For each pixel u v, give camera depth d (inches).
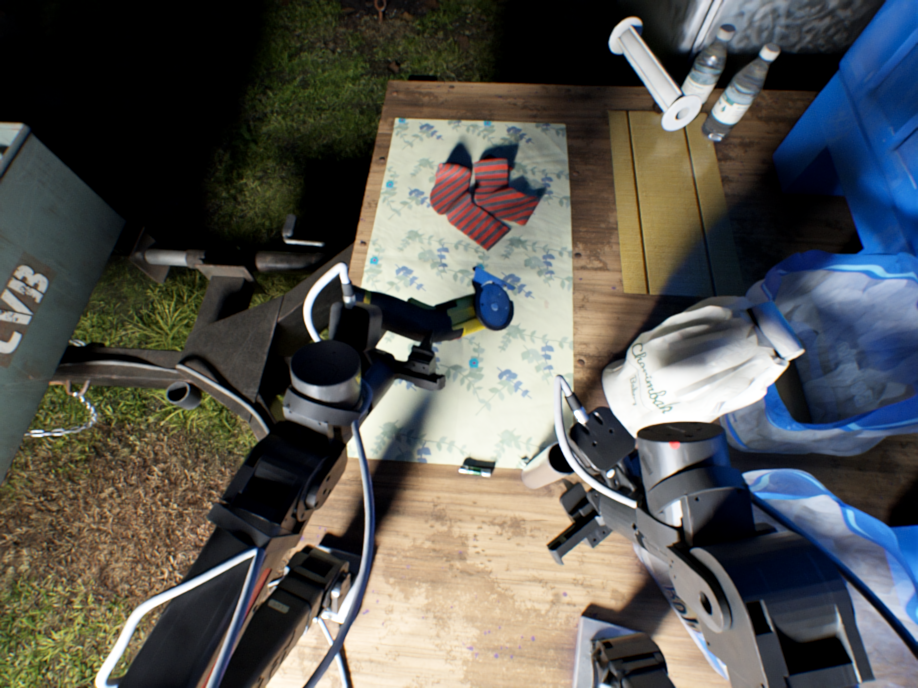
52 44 87.08
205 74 82.37
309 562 22.56
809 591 9.56
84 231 35.34
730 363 21.41
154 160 73.51
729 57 52.87
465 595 26.73
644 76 27.97
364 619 26.39
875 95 28.41
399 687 24.99
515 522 28.30
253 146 72.68
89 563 48.83
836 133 31.84
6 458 30.49
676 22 51.44
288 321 39.52
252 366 36.63
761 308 20.75
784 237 36.48
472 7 87.46
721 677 24.71
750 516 11.85
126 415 54.85
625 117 42.56
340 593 22.72
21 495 51.68
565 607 26.31
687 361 22.29
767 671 9.19
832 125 32.26
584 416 15.28
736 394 21.28
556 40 83.11
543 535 27.94
